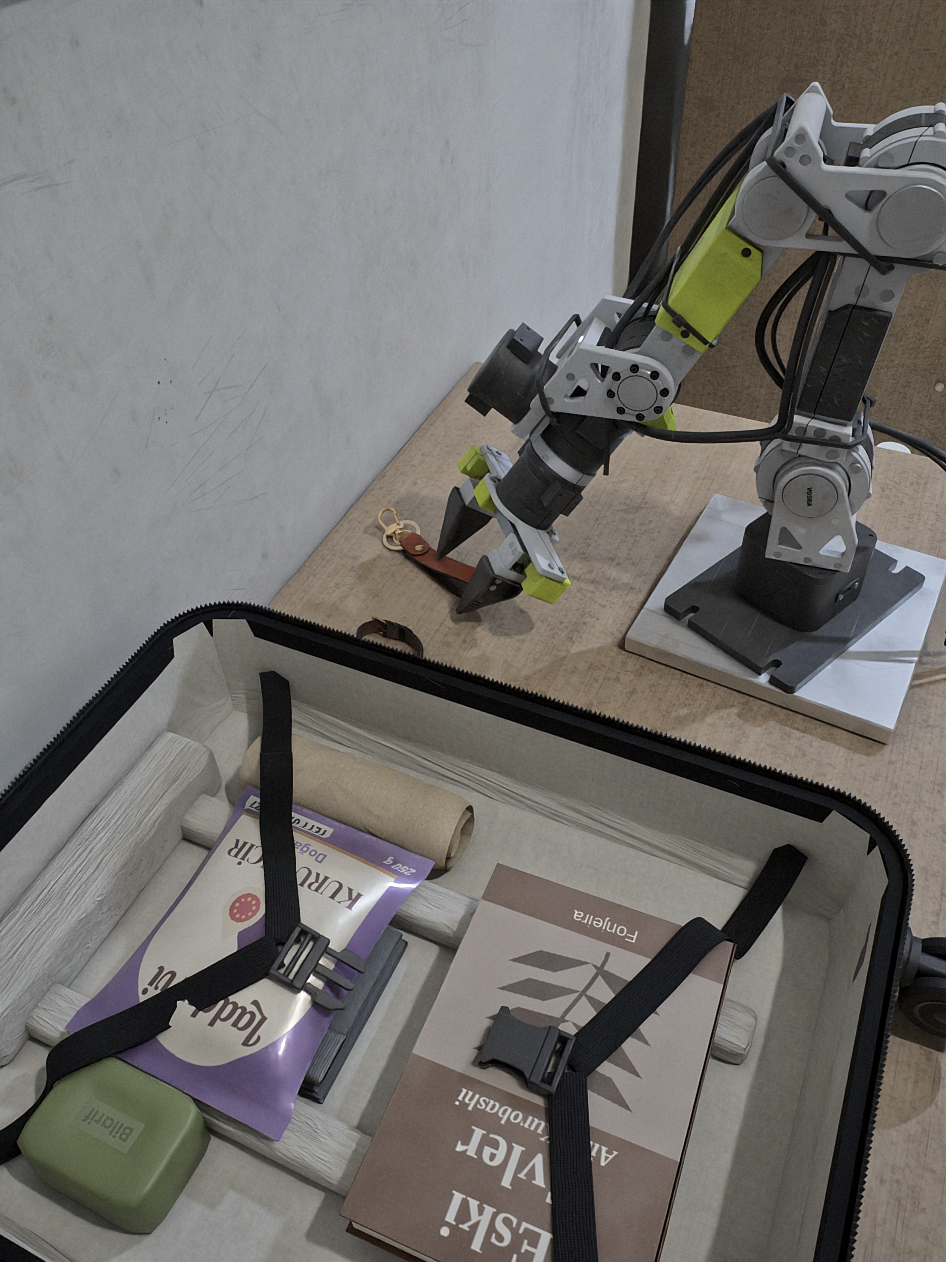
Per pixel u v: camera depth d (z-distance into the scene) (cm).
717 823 62.4
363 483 96.9
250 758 67.8
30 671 62.4
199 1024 54.6
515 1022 52.9
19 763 63.7
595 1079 51.8
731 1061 56.6
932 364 176.4
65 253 55.8
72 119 53.8
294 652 69.6
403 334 96.0
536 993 55.1
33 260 54.0
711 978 55.5
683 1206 51.9
